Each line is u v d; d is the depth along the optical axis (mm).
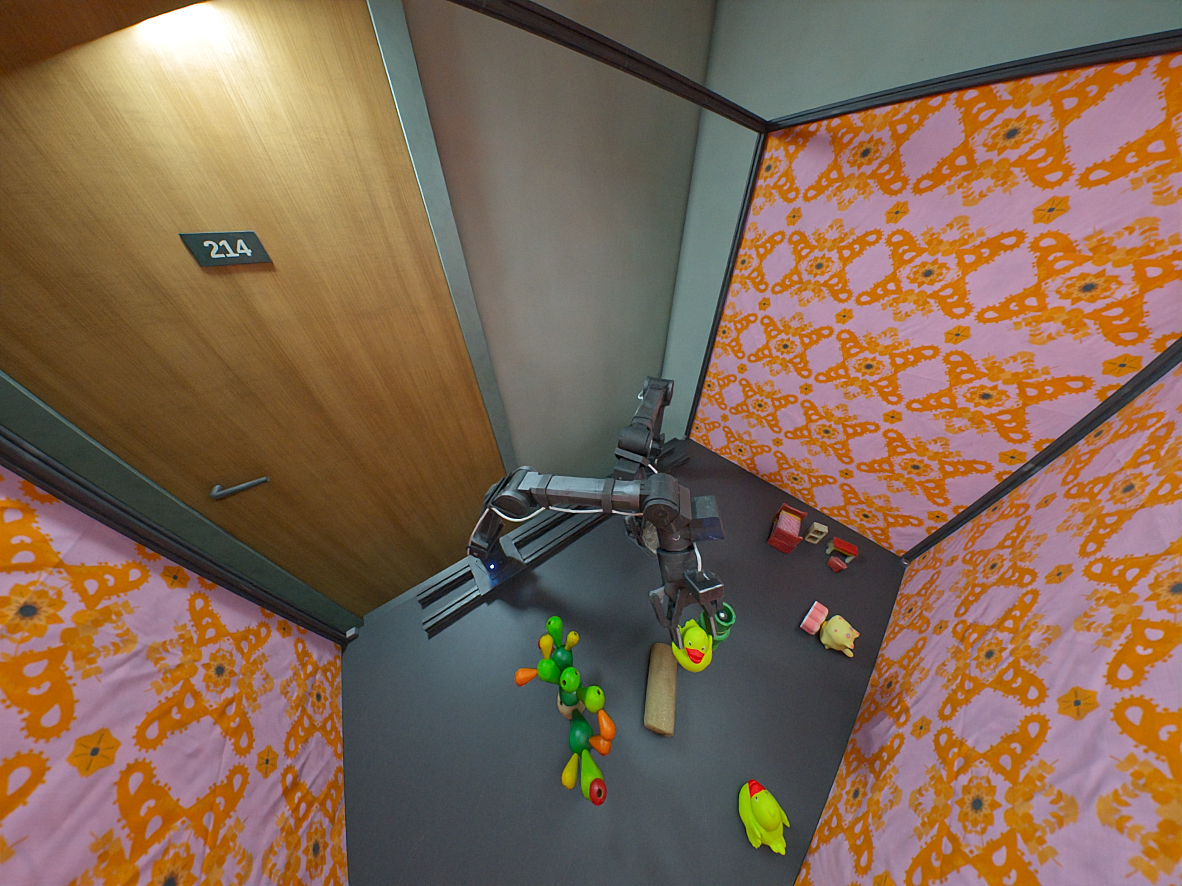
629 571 780
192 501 694
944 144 479
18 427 471
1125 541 300
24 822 173
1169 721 185
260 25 440
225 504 741
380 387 844
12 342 434
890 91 492
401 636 649
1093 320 428
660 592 455
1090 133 369
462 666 602
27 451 257
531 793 454
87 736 224
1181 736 175
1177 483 284
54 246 420
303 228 594
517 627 666
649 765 480
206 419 642
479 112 685
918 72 642
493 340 1009
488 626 668
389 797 447
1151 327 388
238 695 370
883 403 702
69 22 340
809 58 776
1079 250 415
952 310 552
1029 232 446
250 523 800
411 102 591
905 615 616
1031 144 412
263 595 469
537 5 325
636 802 445
